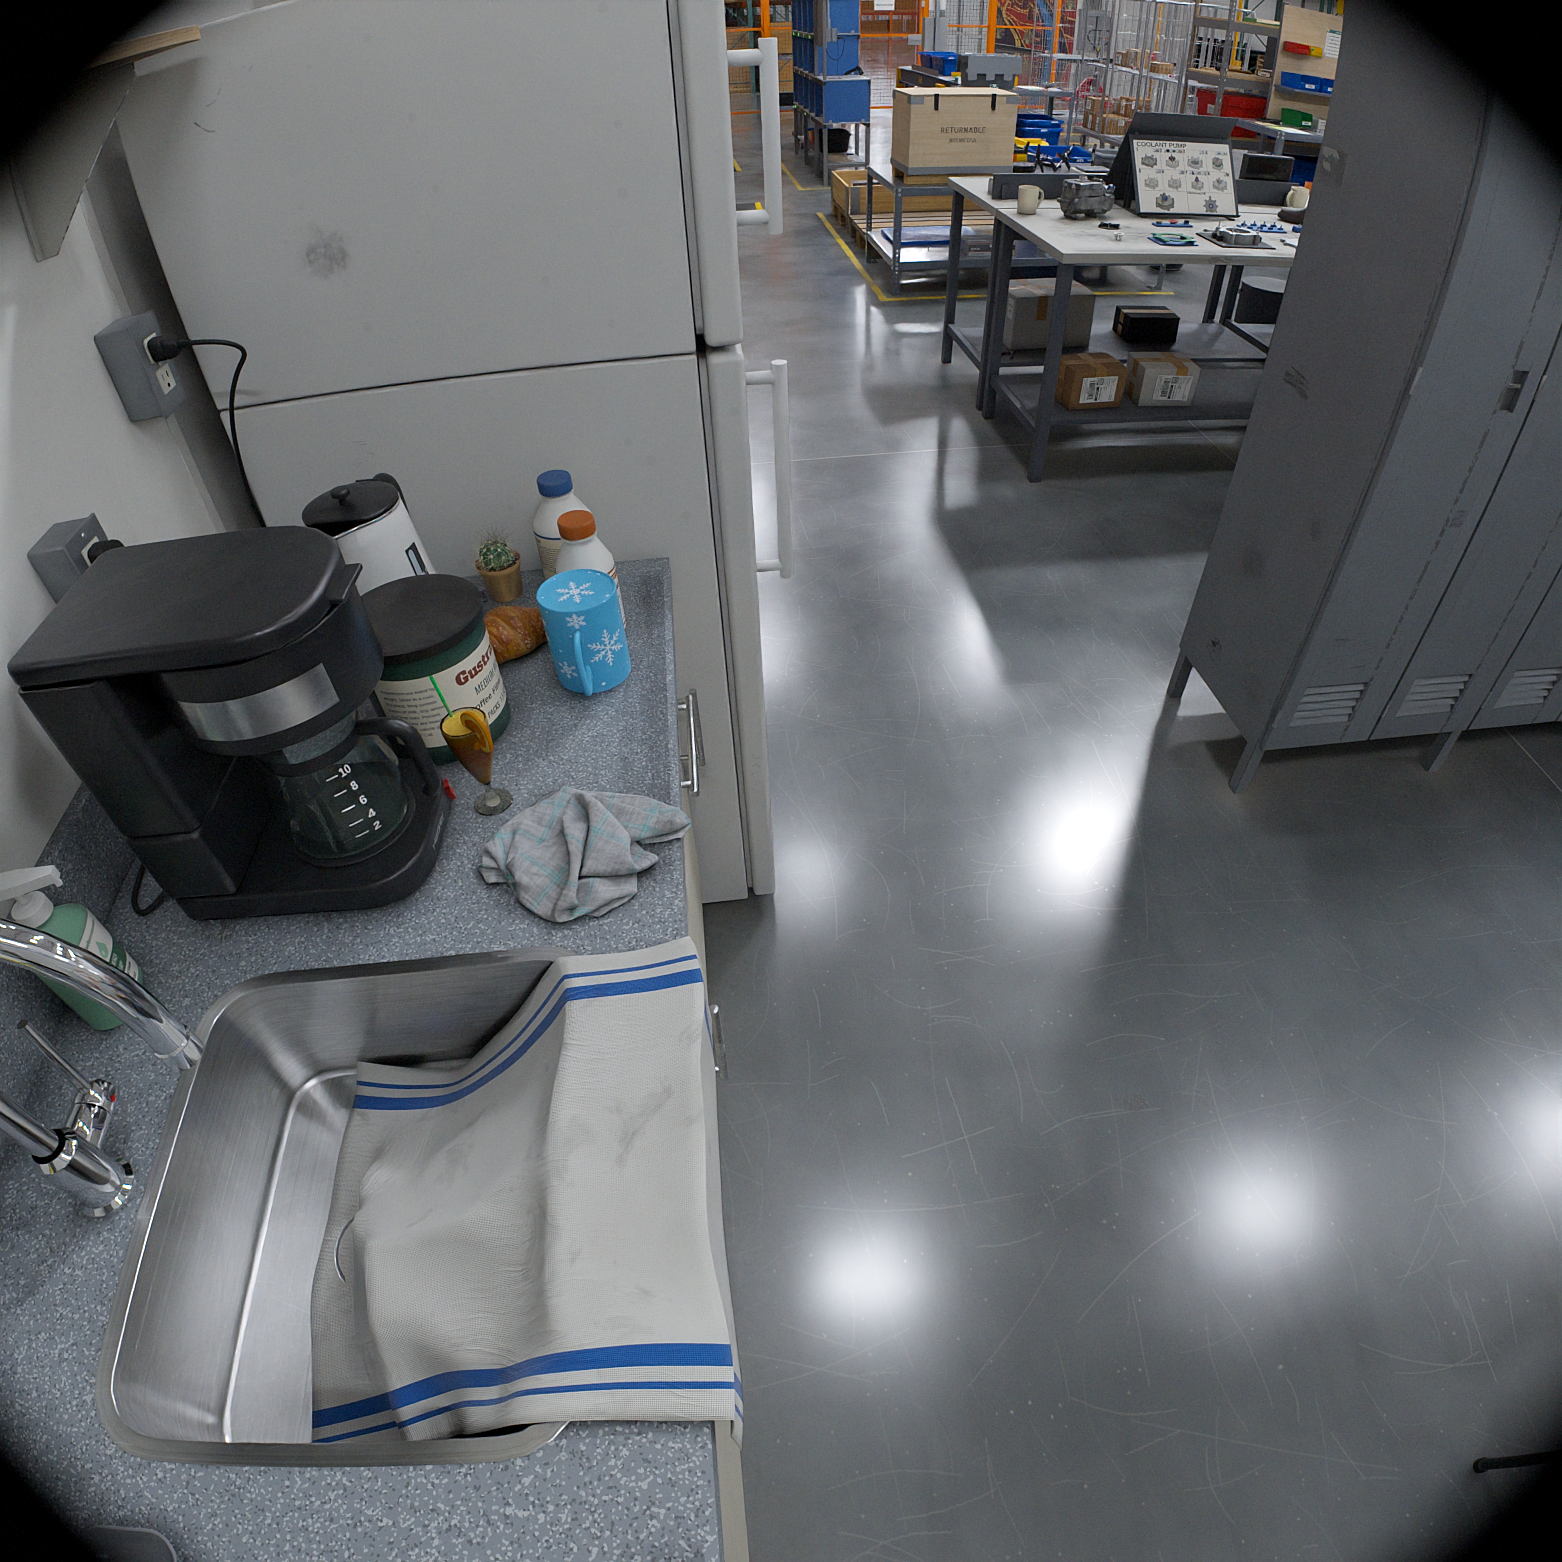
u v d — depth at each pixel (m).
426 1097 0.892
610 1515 0.513
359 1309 0.733
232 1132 0.781
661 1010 0.770
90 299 0.896
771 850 1.866
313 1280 0.767
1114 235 2.981
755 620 1.448
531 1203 0.673
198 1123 0.730
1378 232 1.421
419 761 0.838
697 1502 0.518
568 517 1.077
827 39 7.327
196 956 0.830
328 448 1.163
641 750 1.019
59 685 0.690
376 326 1.060
